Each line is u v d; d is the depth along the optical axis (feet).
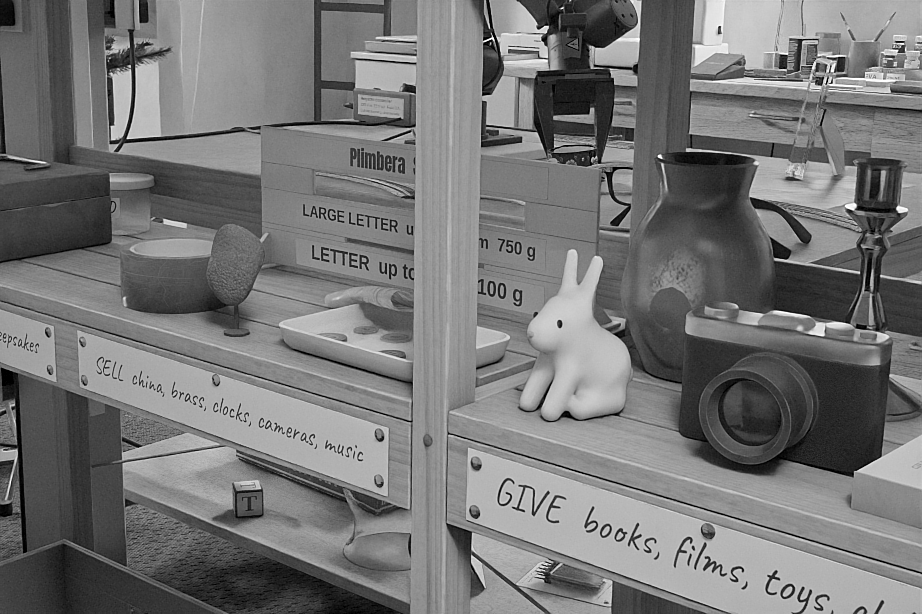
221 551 7.790
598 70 6.033
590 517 2.833
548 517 2.906
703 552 2.668
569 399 2.987
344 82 15.110
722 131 10.998
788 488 2.628
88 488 5.777
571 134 7.614
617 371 3.013
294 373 3.353
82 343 3.901
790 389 2.655
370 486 3.243
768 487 2.631
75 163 5.401
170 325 3.716
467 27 2.883
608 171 5.375
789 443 2.735
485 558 5.906
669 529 2.711
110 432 6.153
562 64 6.094
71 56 5.623
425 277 3.019
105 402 3.894
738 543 2.613
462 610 3.223
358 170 4.136
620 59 11.919
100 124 5.837
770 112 10.701
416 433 3.120
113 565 5.442
